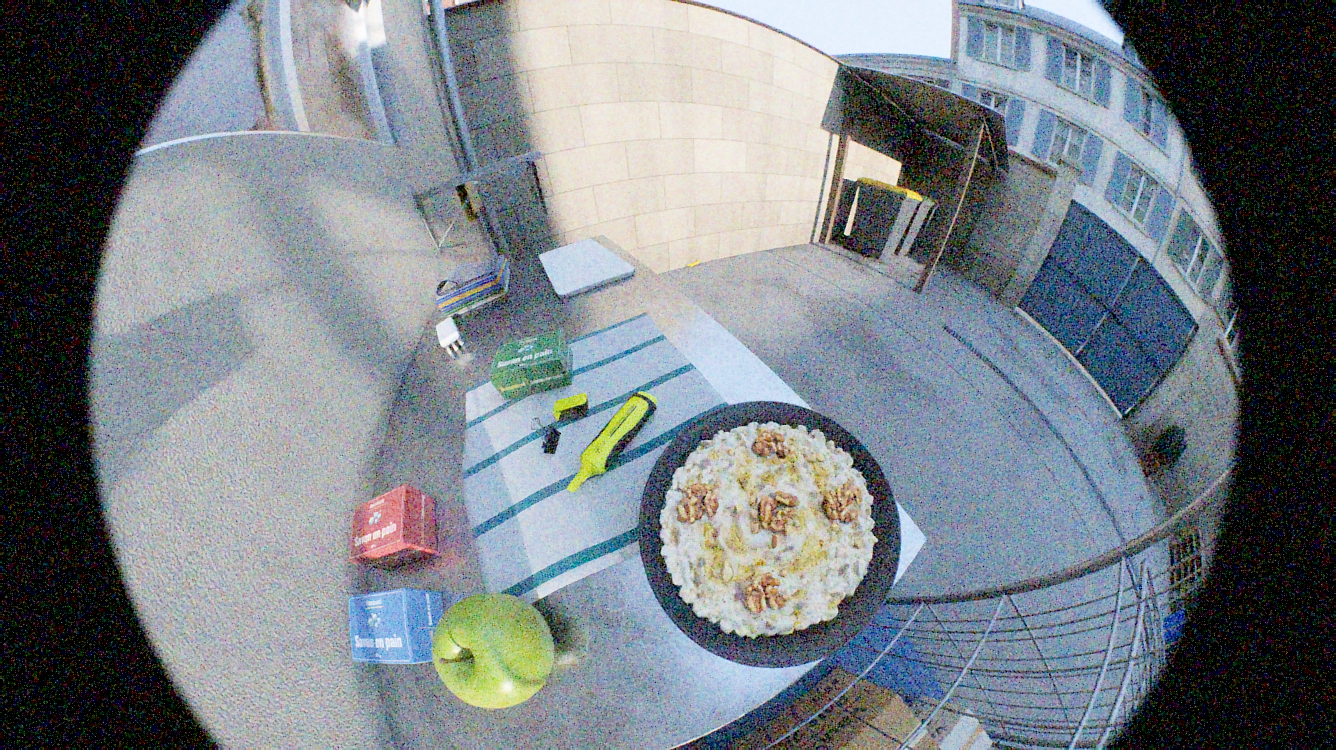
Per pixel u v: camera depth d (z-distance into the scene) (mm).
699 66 1136
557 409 260
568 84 986
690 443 202
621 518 196
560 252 629
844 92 1507
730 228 2391
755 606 119
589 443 247
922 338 1590
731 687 104
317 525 103
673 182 1824
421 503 180
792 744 211
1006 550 495
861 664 389
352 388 219
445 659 61
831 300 1972
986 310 1966
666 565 144
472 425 268
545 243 1730
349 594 99
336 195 174
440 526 185
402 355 362
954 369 1332
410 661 71
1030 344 1474
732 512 170
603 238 713
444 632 78
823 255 2728
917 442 1022
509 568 165
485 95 812
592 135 1317
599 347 346
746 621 118
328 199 157
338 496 146
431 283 543
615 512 200
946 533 687
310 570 72
